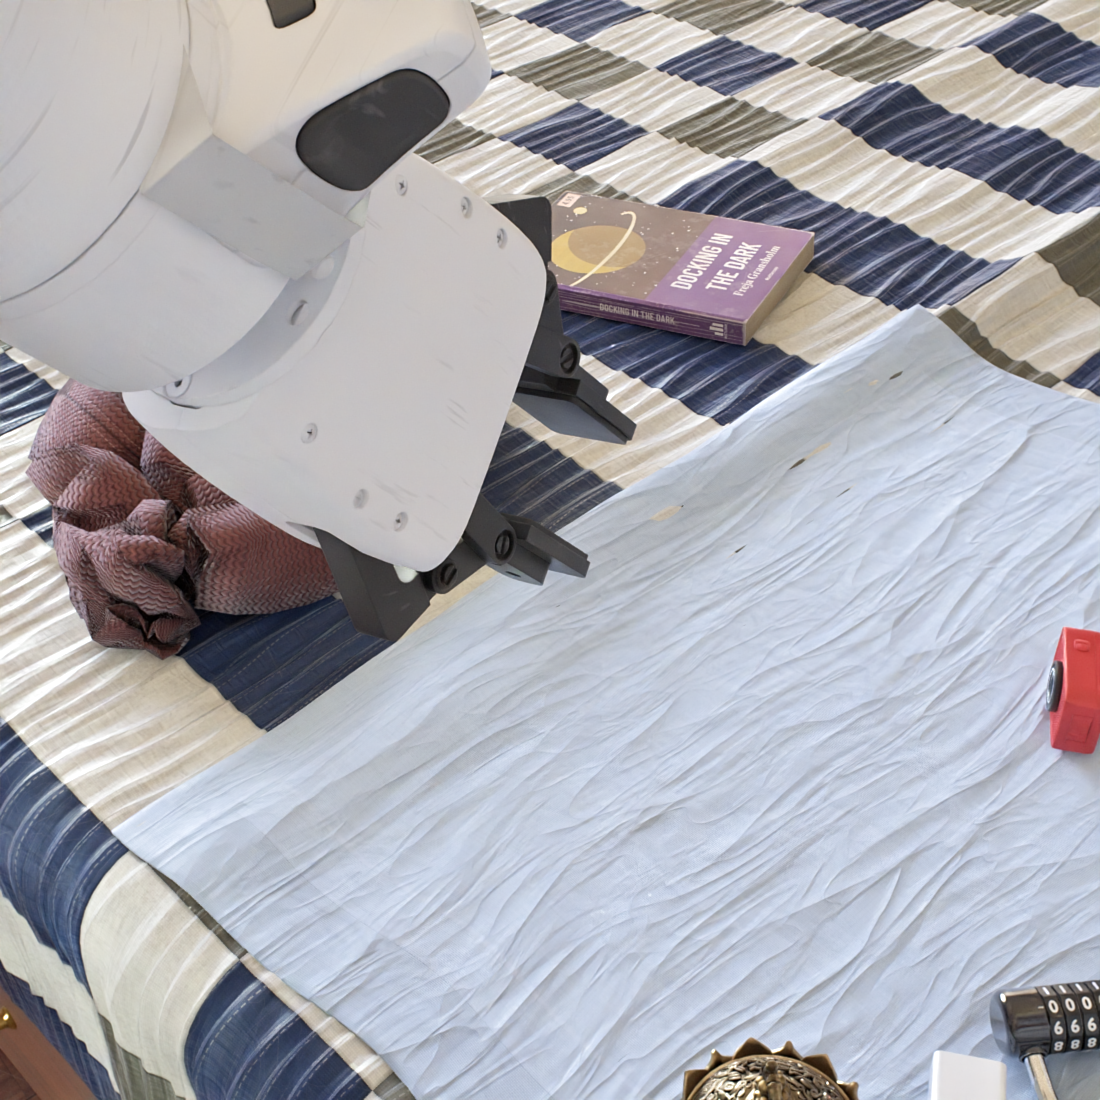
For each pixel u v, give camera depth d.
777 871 0.910
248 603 1.080
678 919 0.889
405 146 0.368
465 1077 0.822
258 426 0.412
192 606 1.117
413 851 0.936
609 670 1.040
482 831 0.945
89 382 0.394
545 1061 0.827
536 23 1.859
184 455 0.432
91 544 1.045
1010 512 1.138
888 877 0.903
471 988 0.863
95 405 1.191
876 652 1.039
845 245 1.437
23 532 1.195
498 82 1.742
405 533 0.462
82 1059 1.109
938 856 0.912
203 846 0.938
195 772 0.998
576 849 0.930
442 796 0.966
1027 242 1.417
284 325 0.404
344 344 0.424
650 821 0.943
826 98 1.668
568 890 0.909
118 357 0.376
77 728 1.034
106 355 0.375
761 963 0.865
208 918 0.913
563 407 0.536
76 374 0.389
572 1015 0.847
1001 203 1.475
